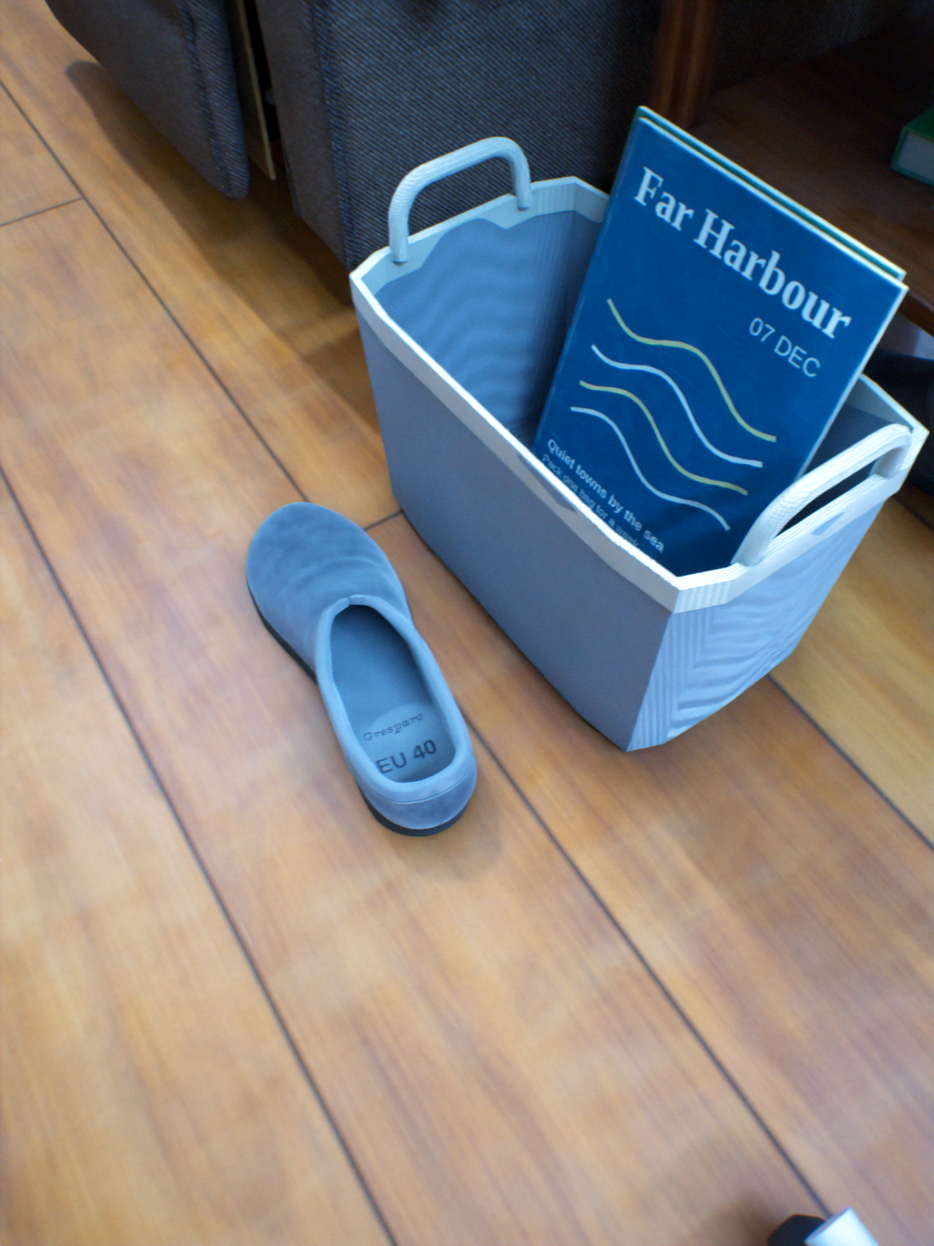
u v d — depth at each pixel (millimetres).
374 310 615
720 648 575
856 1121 545
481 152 636
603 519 757
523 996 586
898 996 582
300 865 633
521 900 618
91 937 610
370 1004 585
